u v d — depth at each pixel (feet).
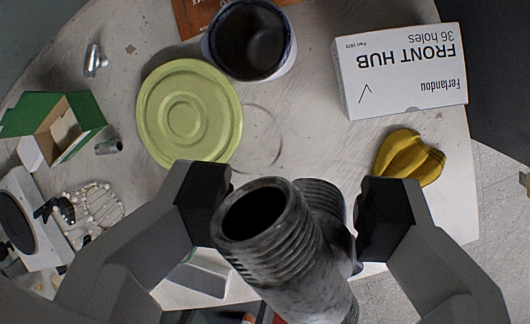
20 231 1.538
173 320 4.458
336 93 1.129
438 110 1.078
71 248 1.760
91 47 1.079
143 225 0.166
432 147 1.126
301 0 0.918
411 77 0.808
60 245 1.632
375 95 0.848
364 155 1.202
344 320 0.214
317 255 0.171
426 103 0.827
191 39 1.132
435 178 1.066
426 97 0.820
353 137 1.182
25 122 1.064
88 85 1.281
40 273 2.026
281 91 1.161
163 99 1.120
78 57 1.231
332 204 0.244
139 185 1.443
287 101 1.172
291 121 1.200
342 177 1.253
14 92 1.198
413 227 0.173
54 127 1.299
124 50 1.187
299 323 0.196
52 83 1.311
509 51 0.756
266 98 1.181
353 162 1.221
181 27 1.027
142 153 1.369
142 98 1.147
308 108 1.169
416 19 0.963
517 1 0.587
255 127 1.233
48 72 1.289
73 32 1.077
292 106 1.176
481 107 1.137
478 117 1.202
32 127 1.155
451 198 1.203
